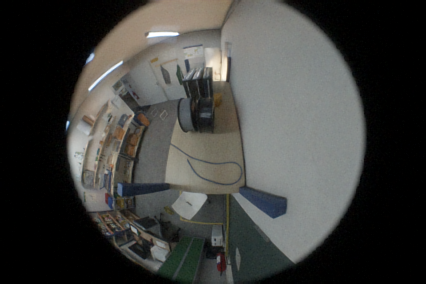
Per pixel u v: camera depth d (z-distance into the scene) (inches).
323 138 2.00
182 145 17.87
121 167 59.66
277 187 5.67
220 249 30.27
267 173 7.87
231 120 20.67
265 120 8.69
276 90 5.86
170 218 50.67
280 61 3.99
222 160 16.27
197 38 48.02
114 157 43.87
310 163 2.79
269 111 7.67
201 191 13.53
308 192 2.32
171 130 97.55
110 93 37.40
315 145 2.56
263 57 6.06
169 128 99.08
